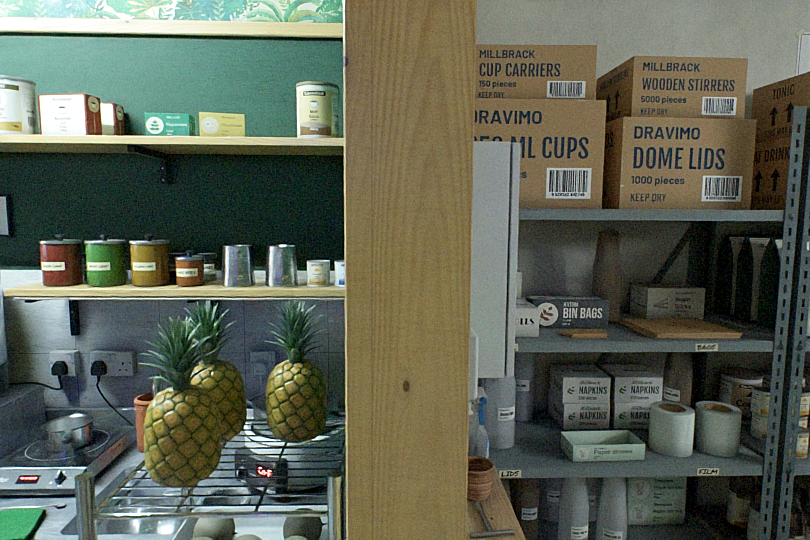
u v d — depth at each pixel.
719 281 1.886
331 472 0.769
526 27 1.791
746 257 1.752
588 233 1.874
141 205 1.811
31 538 1.281
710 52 1.821
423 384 0.677
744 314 1.763
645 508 1.854
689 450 1.566
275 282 1.643
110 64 1.758
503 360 1.026
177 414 0.807
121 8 1.740
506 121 1.429
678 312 1.762
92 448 1.631
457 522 0.699
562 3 1.786
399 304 0.665
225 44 1.764
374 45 0.630
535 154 1.441
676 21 1.805
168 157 1.797
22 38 1.740
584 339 1.481
